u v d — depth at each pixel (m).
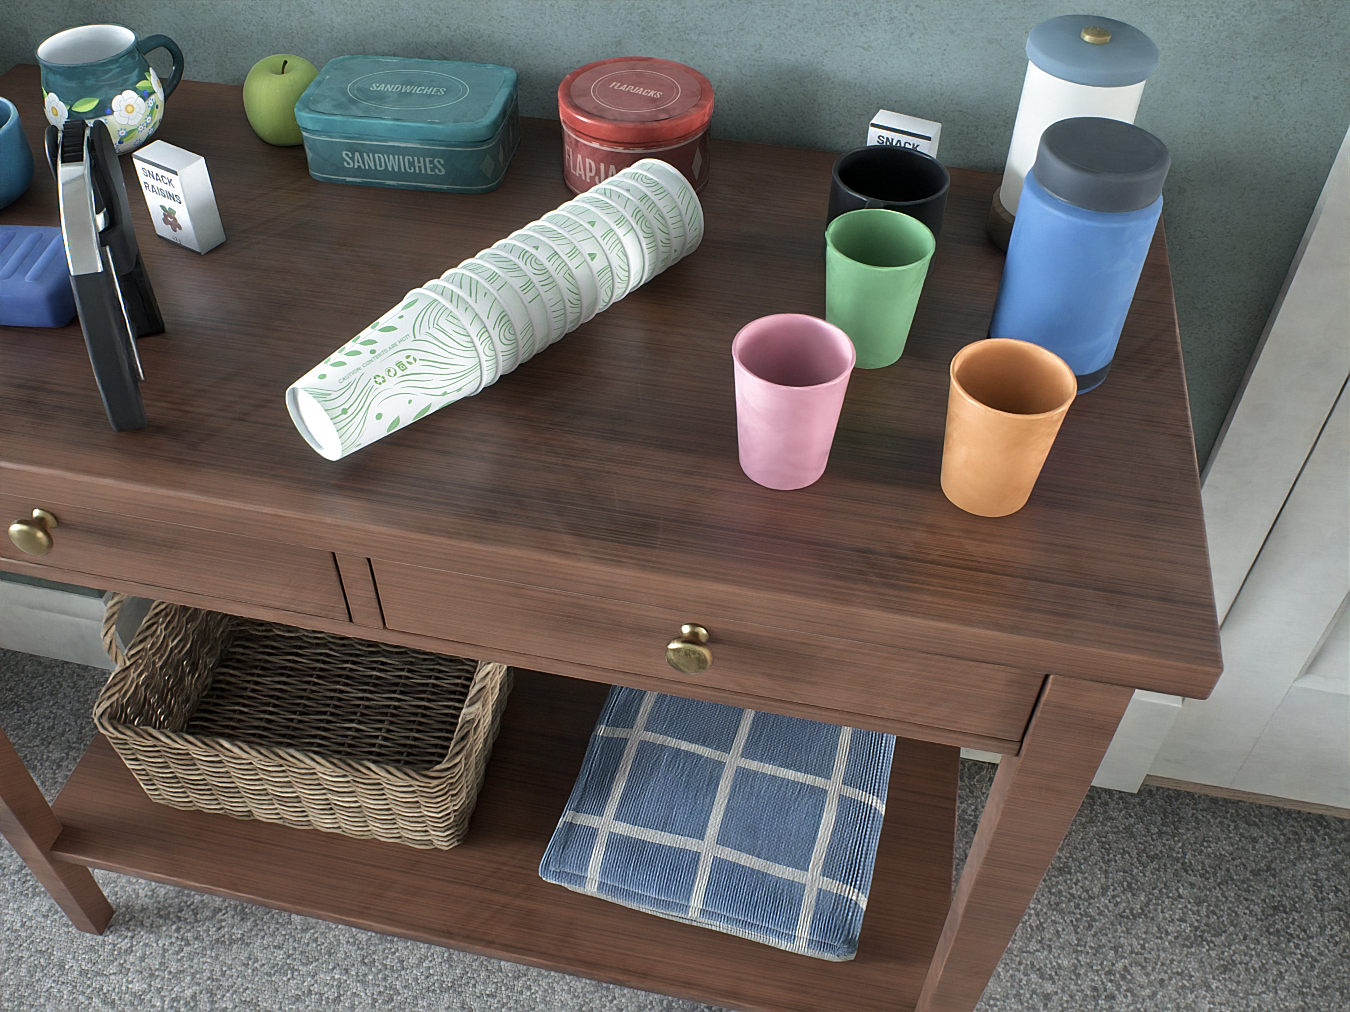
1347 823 1.606
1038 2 0.981
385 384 0.754
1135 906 1.521
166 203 0.937
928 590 0.721
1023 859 0.913
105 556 0.897
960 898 1.014
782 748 1.332
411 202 1.015
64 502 0.800
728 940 1.276
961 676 0.788
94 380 0.847
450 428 0.816
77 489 0.787
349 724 1.446
